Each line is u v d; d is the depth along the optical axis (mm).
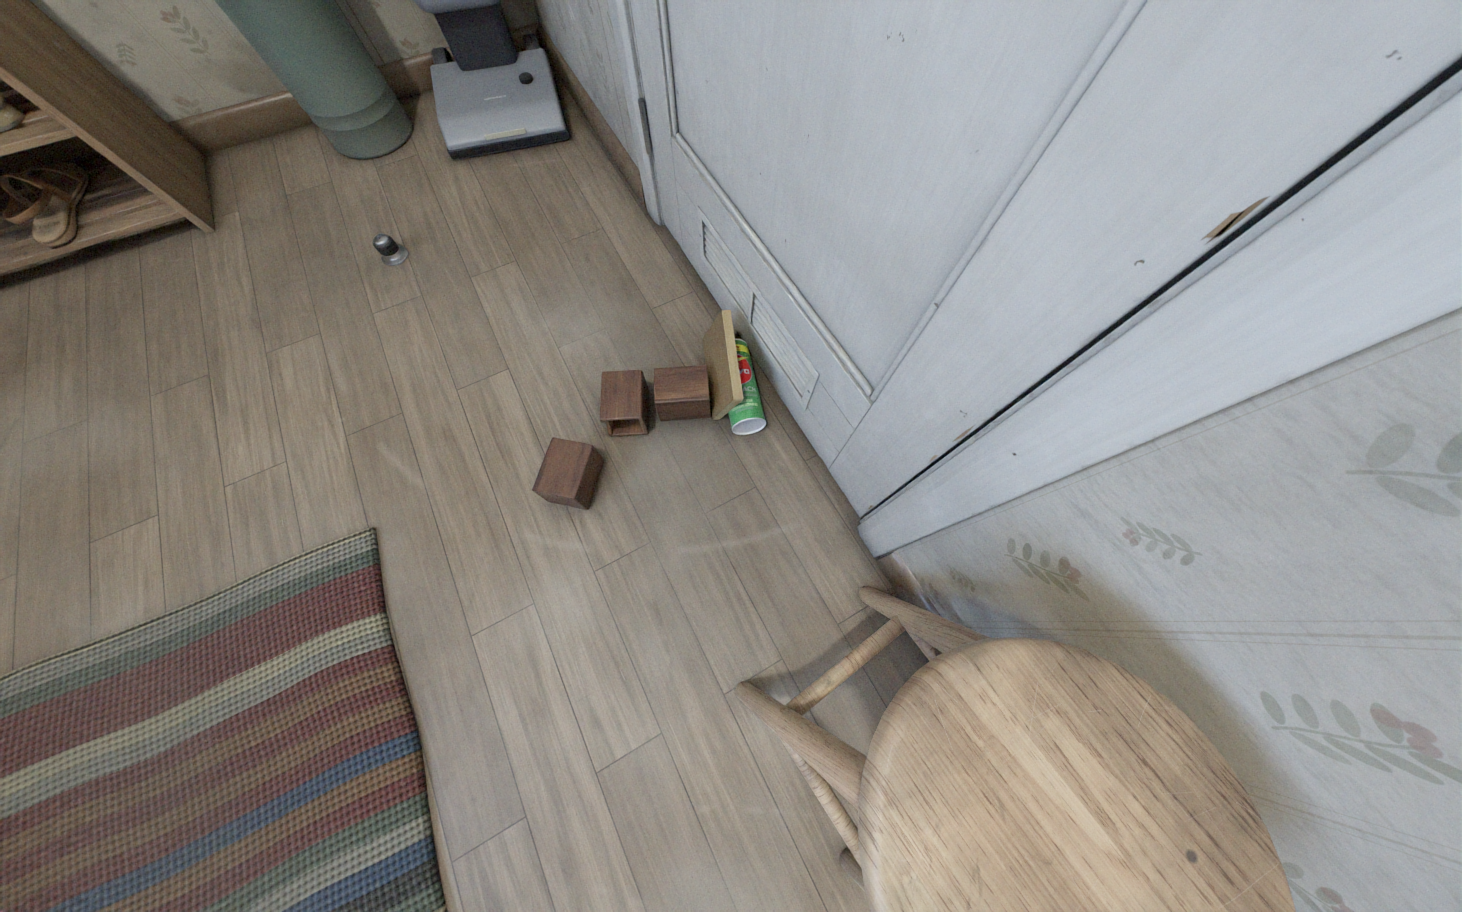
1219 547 266
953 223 345
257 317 913
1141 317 249
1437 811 229
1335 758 261
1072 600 395
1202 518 267
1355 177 161
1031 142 270
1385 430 187
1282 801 303
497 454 806
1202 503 263
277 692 656
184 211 947
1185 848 253
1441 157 143
